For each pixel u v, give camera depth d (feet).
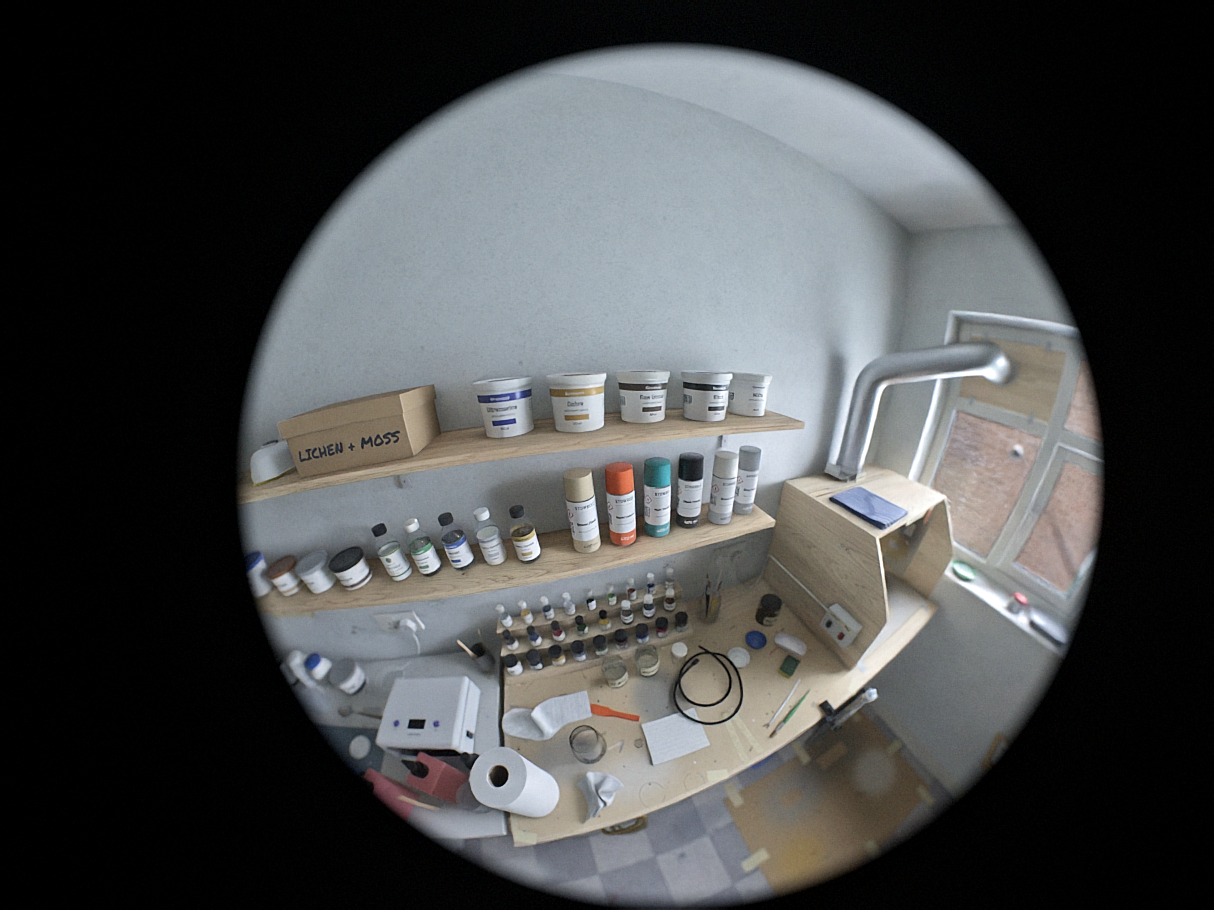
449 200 1.050
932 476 3.416
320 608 1.139
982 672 2.194
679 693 2.215
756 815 2.524
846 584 2.344
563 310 1.652
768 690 2.207
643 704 2.107
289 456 0.933
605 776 1.514
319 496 1.330
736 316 2.131
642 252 1.665
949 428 3.093
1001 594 2.289
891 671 3.598
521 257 1.401
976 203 1.337
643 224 1.575
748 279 2.025
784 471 3.111
